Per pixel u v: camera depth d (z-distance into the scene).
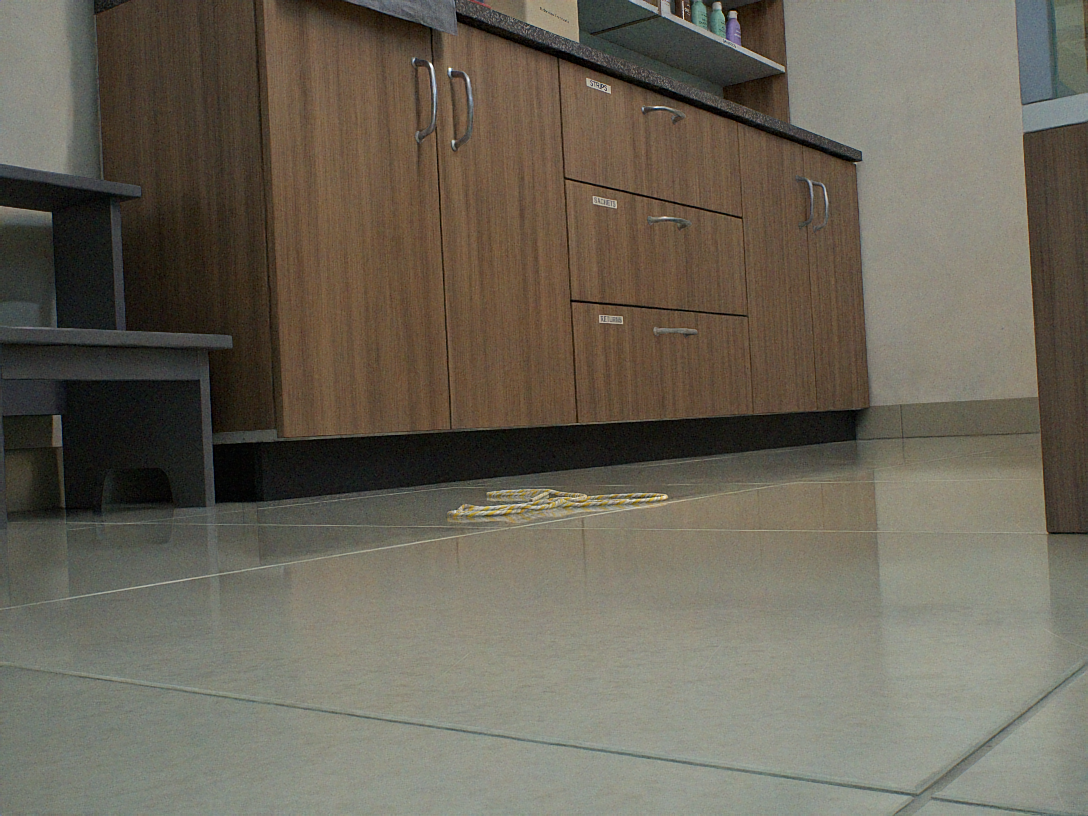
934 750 0.330
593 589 0.685
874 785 0.304
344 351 1.917
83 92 2.067
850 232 3.584
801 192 3.323
